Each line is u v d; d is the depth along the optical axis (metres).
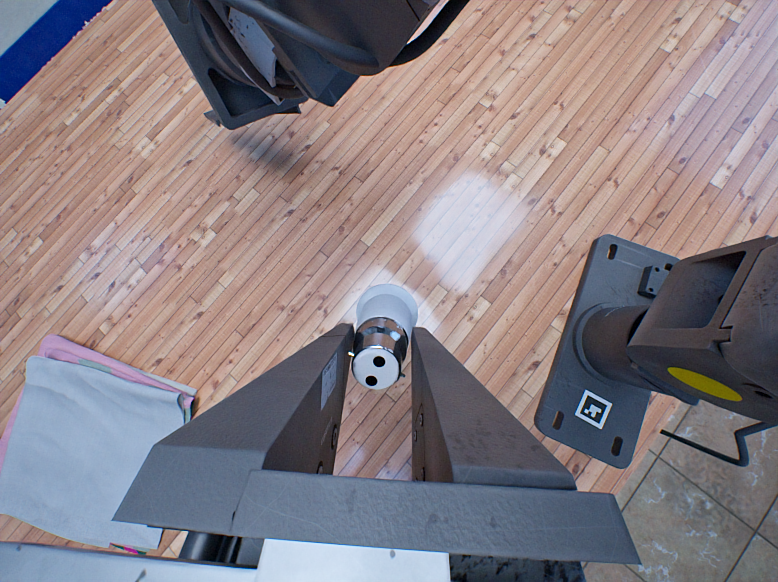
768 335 0.090
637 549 0.850
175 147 0.322
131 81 0.347
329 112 0.312
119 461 0.249
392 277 0.272
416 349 0.111
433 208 0.281
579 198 0.269
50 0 0.394
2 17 0.372
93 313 0.294
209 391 0.268
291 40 0.106
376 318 0.136
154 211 0.309
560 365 0.235
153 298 0.290
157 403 0.247
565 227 0.266
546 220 0.268
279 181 0.302
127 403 0.251
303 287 0.278
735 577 0.814
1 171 0.340
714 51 0.284
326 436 0.088
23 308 0.303
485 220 0.274
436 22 0.086
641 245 0.246
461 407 0.061
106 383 0.249
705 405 0.903
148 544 0.243
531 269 0.261
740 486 0.854
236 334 0.276
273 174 0.304
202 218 0.302
